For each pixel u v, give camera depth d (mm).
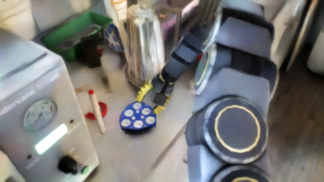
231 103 232
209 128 223
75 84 892
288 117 1903
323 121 1872
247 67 251
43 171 508
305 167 1641
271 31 287
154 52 776
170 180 918
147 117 752
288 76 2194
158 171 789
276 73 254
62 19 1049
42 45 1014
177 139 754
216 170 218
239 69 249
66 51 925
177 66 612
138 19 718
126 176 654
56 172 539
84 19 1103
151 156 689
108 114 794
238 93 241
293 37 2077
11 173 394
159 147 707
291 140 1772
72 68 952
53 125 483
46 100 439
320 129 1827
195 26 477
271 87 251
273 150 1724
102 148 713
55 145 506
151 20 721
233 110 228
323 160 1670
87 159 607
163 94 574
